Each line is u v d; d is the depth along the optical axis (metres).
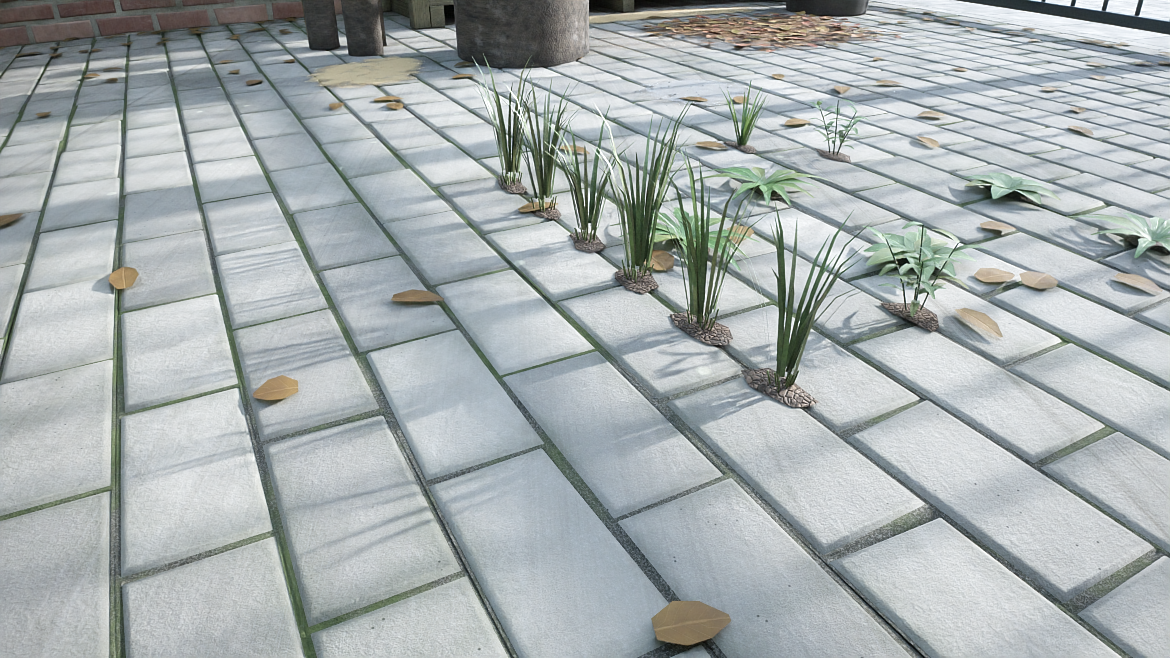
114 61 2.228
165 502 0.591
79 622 0.488
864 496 0.594
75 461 0.630
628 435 0.666
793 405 0.698
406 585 0.520
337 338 0.807
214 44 2.433
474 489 0.607
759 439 0.658
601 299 0.881
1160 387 0.724
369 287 0.911
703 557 0.541
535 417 0.692
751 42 2.374
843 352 0.784
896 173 1.273
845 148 1.400
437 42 2.393
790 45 2.345
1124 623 0.486
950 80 1.921
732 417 0.686
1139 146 1.431
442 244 1.020
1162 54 2.331
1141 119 1.614
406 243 1.024
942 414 0.686
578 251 0.999
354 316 0.849
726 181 1.242
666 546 0.550
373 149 1.398
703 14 2.932
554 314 0.856
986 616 0.494
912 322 0.843
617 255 0.988
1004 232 1.062
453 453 0.646
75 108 1.736
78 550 0.544
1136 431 0.664
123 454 0.642
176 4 2.733
